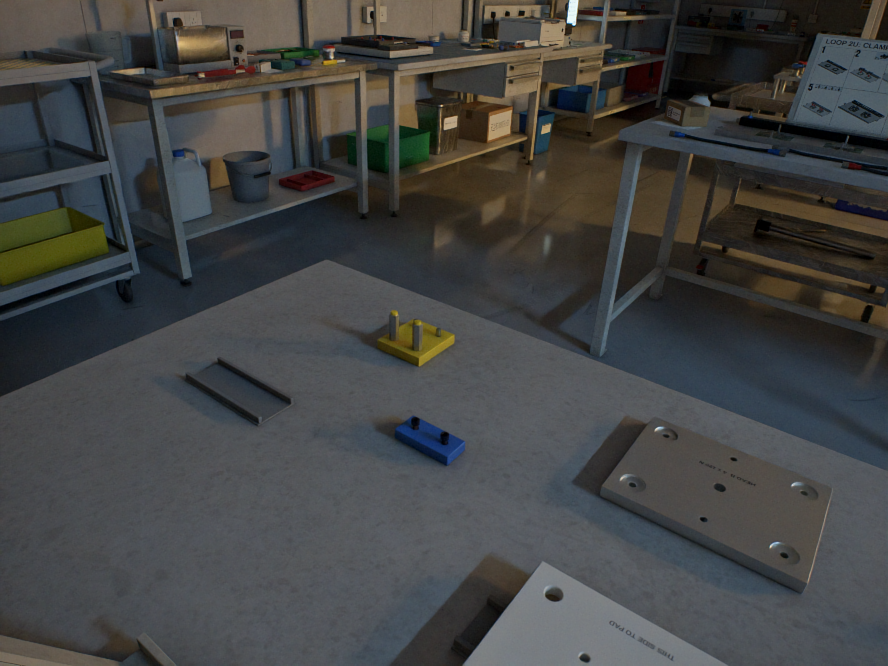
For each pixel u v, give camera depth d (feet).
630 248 10.408
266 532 1.585
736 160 5.542
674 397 2.172
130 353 2.284
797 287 9.322
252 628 1.349
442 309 2.675
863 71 6.349
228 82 7.870
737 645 1.353
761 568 1.515
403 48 10.425
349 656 1.303
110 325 7.581
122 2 8.337
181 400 2.050
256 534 1.578
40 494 1.660
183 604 1.392
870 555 1.581
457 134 12.909
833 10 21.786
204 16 9.352
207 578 1.456
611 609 1.355
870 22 14.452
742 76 25.008
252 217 9.265
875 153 5.676
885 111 6.215
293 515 1.639
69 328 7.482
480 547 1.571
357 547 1.556
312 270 2.969
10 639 0.999
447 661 1.302
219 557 1.510
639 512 1.679
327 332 2.471
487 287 8.896
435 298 8.535
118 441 1.861
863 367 7.387
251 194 9.649
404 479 1.773
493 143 13.739
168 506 1.646
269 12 10.233
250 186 9.572
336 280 2.884
